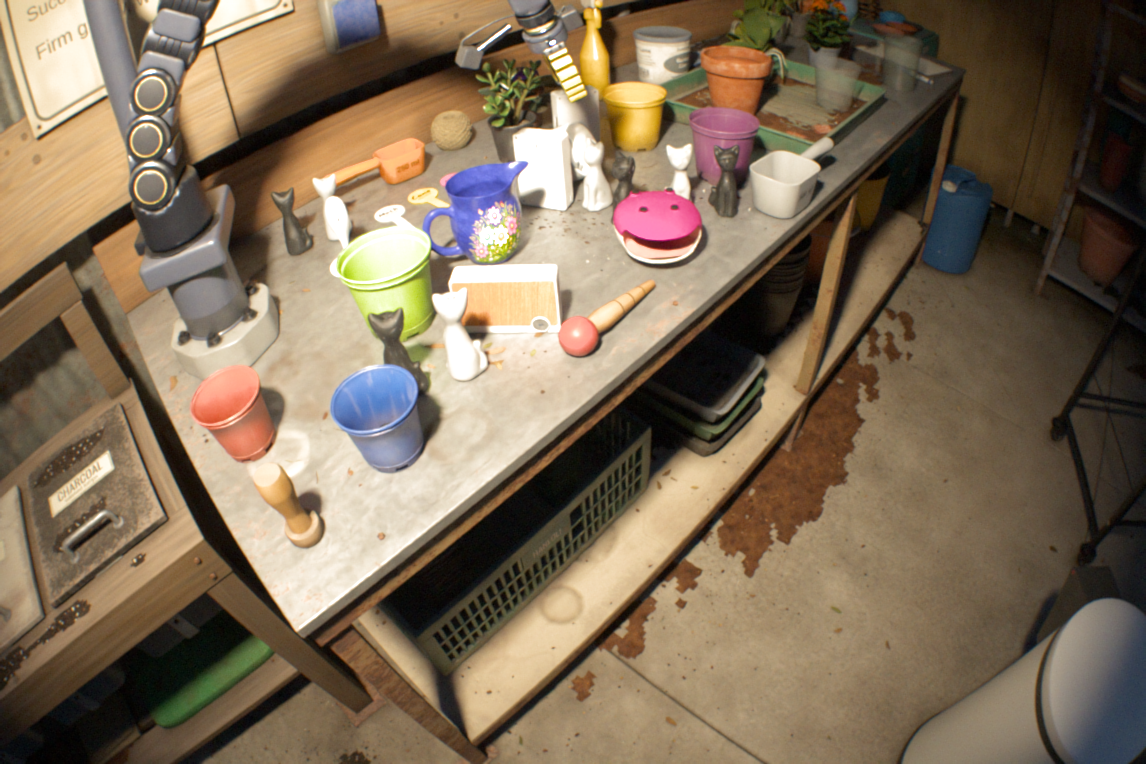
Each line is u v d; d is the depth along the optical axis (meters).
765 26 1.233
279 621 0.871
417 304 0.737
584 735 1.130
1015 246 2.310
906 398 1.730
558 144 0.885
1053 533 1.288
